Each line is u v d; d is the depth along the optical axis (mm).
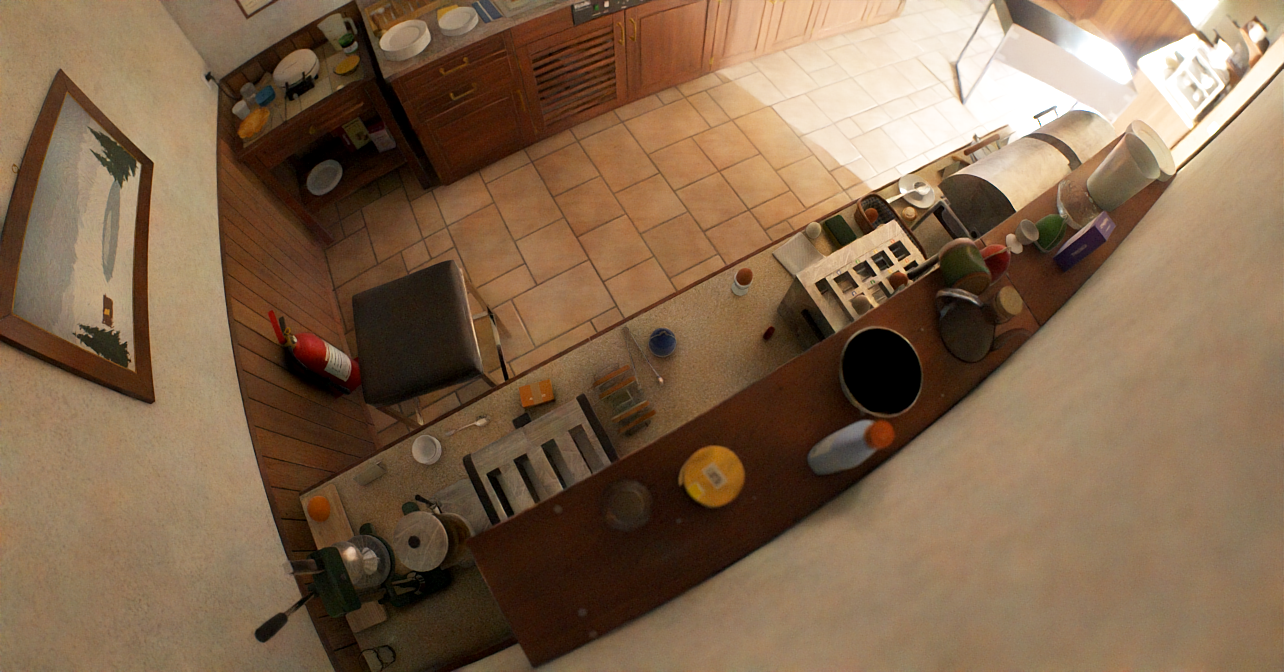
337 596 784
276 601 964
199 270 1260
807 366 820
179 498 815
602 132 2758
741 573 629
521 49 2046
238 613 812
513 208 2593
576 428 1130
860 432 619
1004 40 2300
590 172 2662
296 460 1406
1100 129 1187
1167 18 2626
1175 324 282
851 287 1177
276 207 2090
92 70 812
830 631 291
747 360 1366
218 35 1596
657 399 1334
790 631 333
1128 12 3032
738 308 1417
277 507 1177
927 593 253
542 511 748
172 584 669
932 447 623
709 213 2567
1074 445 279
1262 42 1198
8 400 423
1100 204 935
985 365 814
